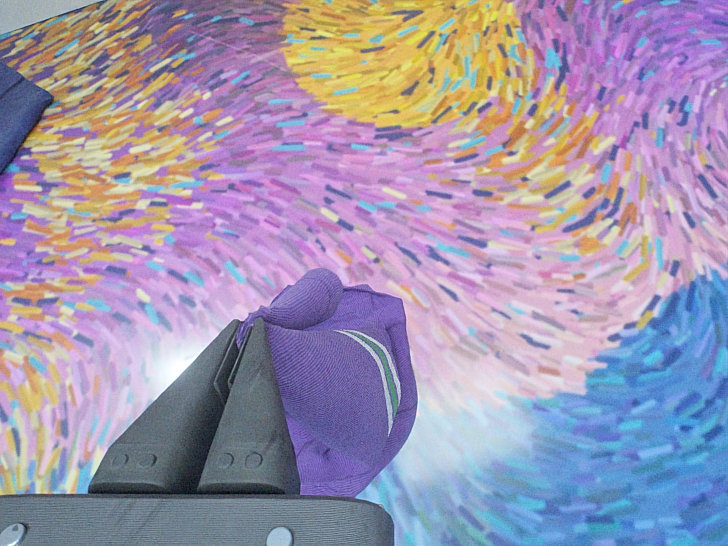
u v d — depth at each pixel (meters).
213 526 0.096
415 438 0.378
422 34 0.522
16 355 0.417
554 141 0.466
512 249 0.429
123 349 0.414
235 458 0.118
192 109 0.501
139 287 0.434
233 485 0.113
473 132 0.474
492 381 0.390
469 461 0.370
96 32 0.549
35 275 0.443
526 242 0.431
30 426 0.395
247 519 0.097
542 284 0.416
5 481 0.380
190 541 0.093
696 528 0.345
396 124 0.482
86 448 0.386
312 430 0.266
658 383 0.382
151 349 0.413
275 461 0.118
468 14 0.529
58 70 0.532
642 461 0.363
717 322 0.397
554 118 0.476
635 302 0.407
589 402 0.380
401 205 0.450
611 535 0.346
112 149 0.489
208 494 0.105
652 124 0.468
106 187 0.473
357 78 0.505
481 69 0.501
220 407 0.153
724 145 0.456
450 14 0.530
